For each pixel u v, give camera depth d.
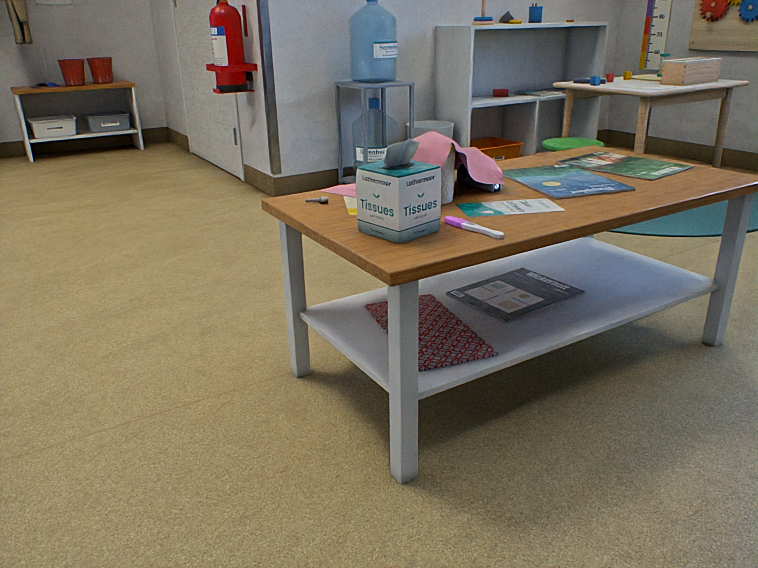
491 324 1.462
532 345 1.366
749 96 3.504
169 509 1.176
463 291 1.623
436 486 1.222
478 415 1.436
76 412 1.473
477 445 1.336
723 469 1.253
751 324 1.829
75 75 4.119
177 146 4.554
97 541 1.107
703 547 1.072
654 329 1.810
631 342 1.741
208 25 3.482
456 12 3.428
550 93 3.622
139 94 4.596
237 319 1.915
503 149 3.549
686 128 3.856
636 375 1.583
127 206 3.102
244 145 3.440
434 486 1.222
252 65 3.037
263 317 1.925
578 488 1.210
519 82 3.788
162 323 1.898
